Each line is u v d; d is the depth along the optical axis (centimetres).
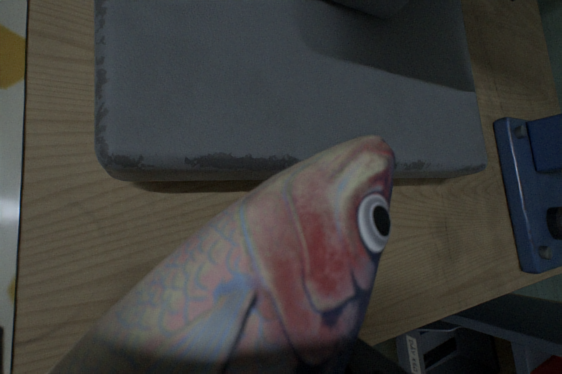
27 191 11.3
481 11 32.5
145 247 12.9
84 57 13.0
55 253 11.4
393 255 20.2
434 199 23.4
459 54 20.1
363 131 14.4
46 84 12.2
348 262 5.1
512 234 28.2
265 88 12.0
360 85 14.8
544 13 43.4
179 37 10.6
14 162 11.2
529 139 29.7
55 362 10.9
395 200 21.1
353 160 6.0
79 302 11.5
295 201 5.1
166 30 10.4
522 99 34.0
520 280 27.5
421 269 21.3
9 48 11.7
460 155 18.2
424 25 18.6
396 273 20.0
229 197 15.1
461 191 25.3
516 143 28.2
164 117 9.9
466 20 30.6
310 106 13.0
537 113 35.4
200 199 14.4
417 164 16.2
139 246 12.8
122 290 12.2
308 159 6.4
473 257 24.6
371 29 16.0
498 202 27.9
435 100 17.9
